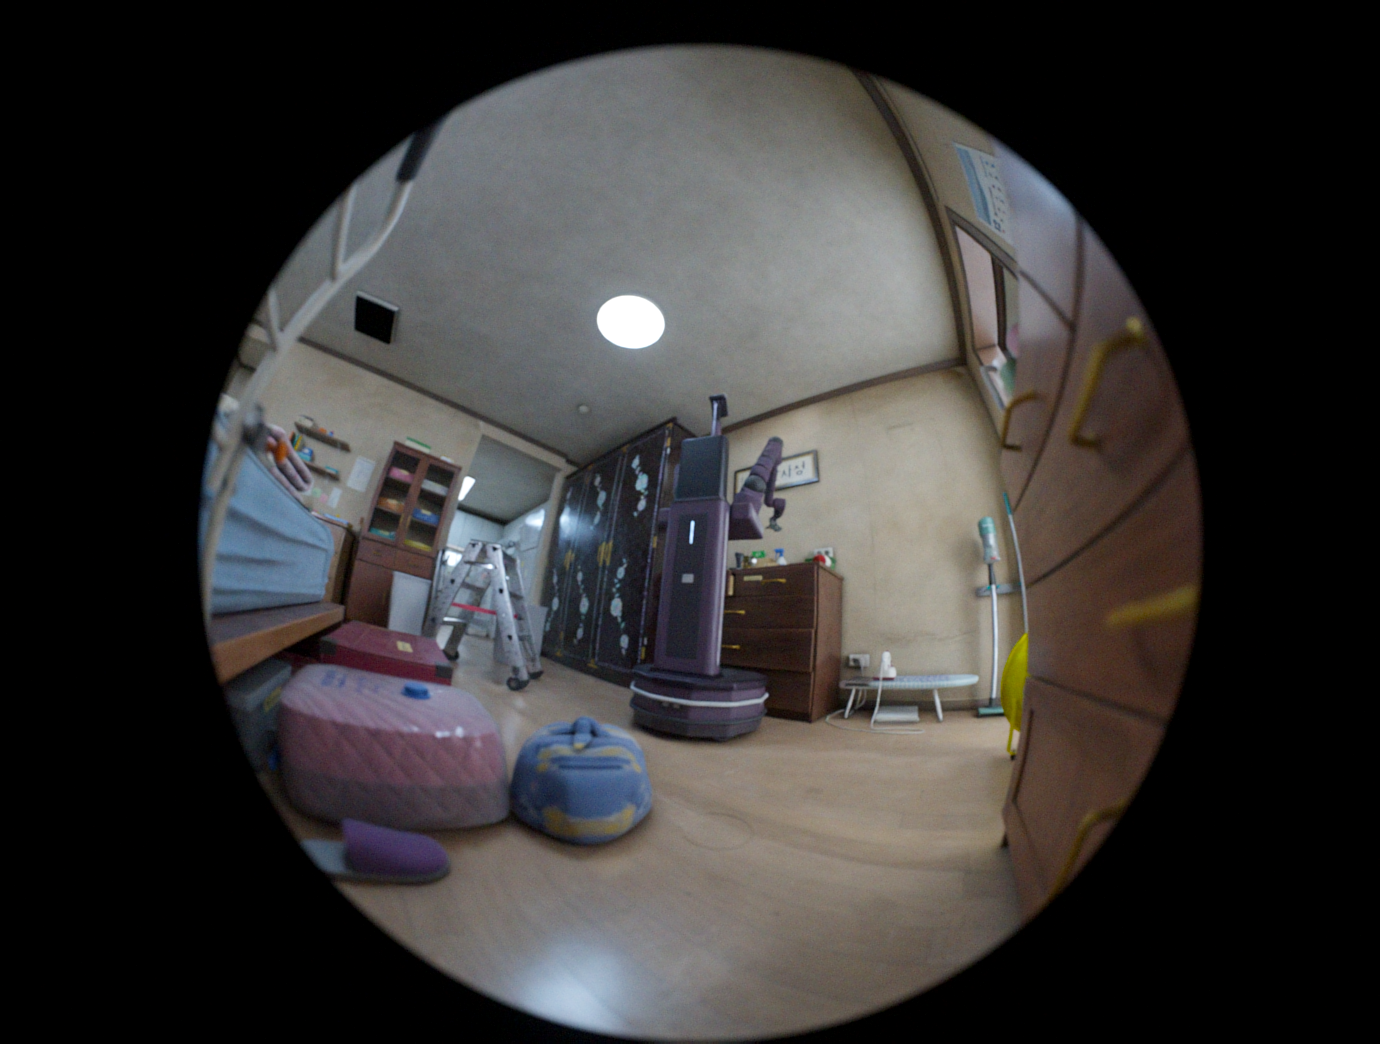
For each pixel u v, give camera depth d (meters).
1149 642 0.056
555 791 0.401
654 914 0.230
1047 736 0.201
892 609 1.665
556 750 0.453
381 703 0.312
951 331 1.413
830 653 1.622
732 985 0.106
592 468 3.174
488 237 1.006
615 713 1.360
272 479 0.231
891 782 0.626
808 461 2.286
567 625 2.694
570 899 0.229
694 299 1.618
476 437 2.711
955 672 1.316
